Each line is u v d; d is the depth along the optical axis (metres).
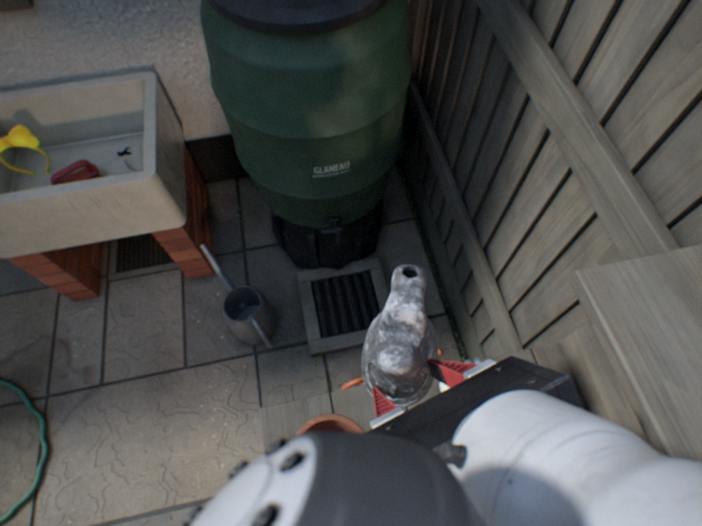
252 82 0.912
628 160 0.639
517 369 0.302
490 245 1.210
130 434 1.451
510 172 1.005
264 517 0.088
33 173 1.441
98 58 1.350
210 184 1.937
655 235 0.586
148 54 1.373
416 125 1.677
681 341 0.372
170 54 1.388
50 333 1.618
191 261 1.598
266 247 1.789
